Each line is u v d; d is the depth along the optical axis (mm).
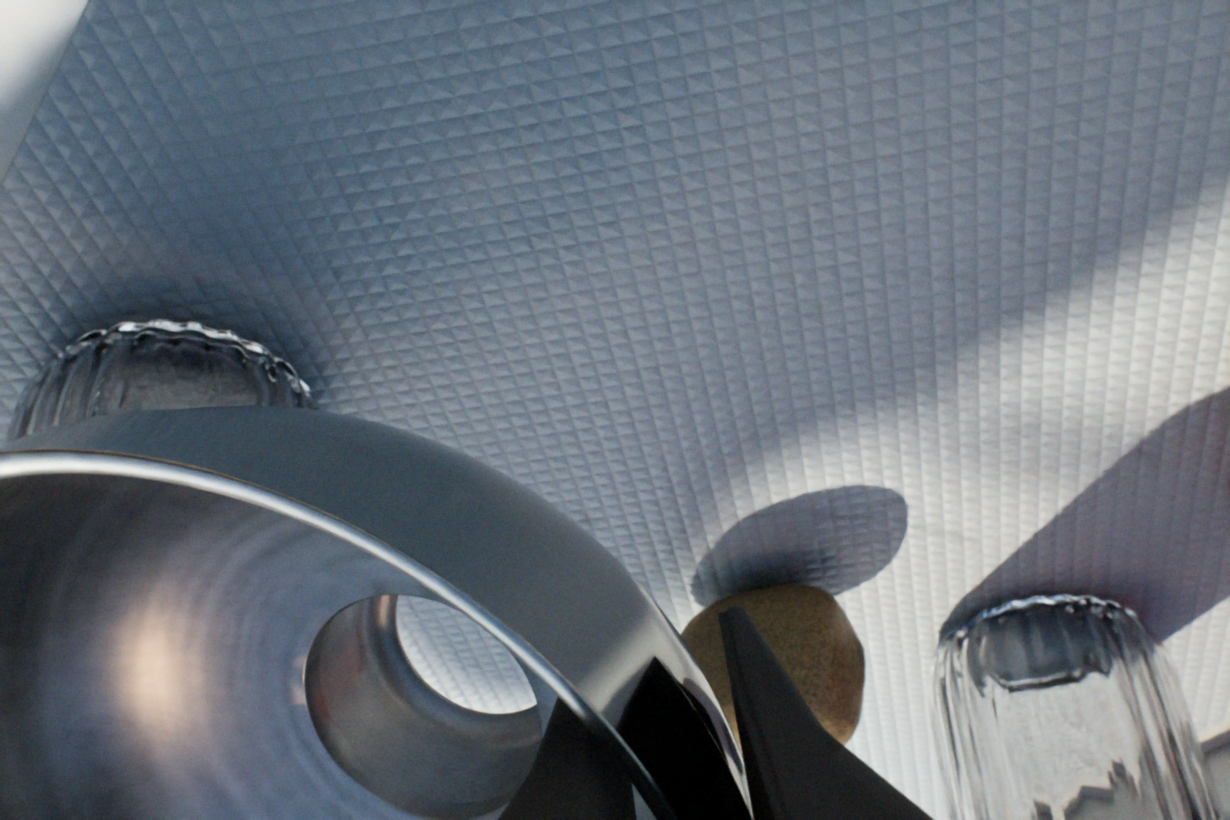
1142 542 395
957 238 306
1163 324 328
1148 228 305
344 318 318
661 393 341
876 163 289
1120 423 355
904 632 428
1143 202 300
